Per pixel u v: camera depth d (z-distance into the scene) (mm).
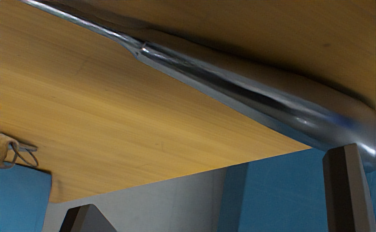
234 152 288
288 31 156
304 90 175
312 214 574
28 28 170
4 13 161
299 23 151
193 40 168
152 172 359
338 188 120
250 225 519
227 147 281
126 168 357
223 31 161
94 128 275
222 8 148
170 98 221
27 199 384
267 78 170
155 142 287
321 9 143
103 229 145
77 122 268
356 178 121
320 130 179
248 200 521
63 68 201
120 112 245
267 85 169
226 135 261
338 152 130
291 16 148
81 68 199
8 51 190
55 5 145
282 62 177
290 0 140
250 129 248
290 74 176
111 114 249
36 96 236
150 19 158
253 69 168
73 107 245
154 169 350
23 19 164
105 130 276
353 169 124
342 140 184
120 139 290
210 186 723
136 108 237
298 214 561
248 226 517
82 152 328
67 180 426
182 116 241
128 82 208
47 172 405
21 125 285
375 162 197
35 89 227
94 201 614
